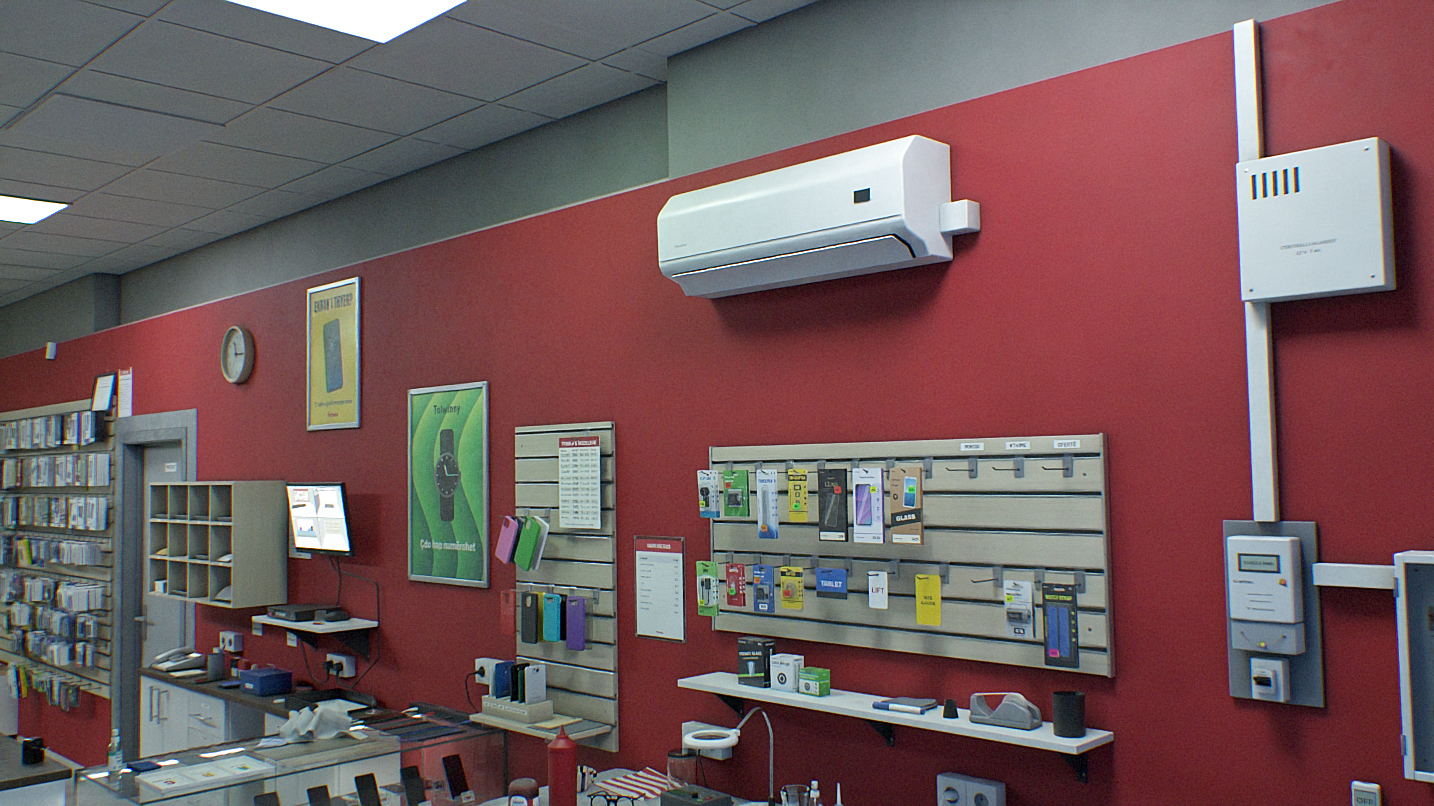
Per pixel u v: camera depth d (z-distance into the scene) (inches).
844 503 117.80
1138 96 102.31
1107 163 104.15
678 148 151.30
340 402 200.00
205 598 217.42
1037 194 108.90
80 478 280.25
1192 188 98.75
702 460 138.75
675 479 141.90
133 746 269.19
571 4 135.27
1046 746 99.29
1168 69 100.50
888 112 128.00
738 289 131.85
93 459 272.53
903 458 118.32
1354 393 89.57
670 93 152.66
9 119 174.98
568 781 126.74
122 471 270.98
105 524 275.41
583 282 155.33
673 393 142.57
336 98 167.74
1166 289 100.07
